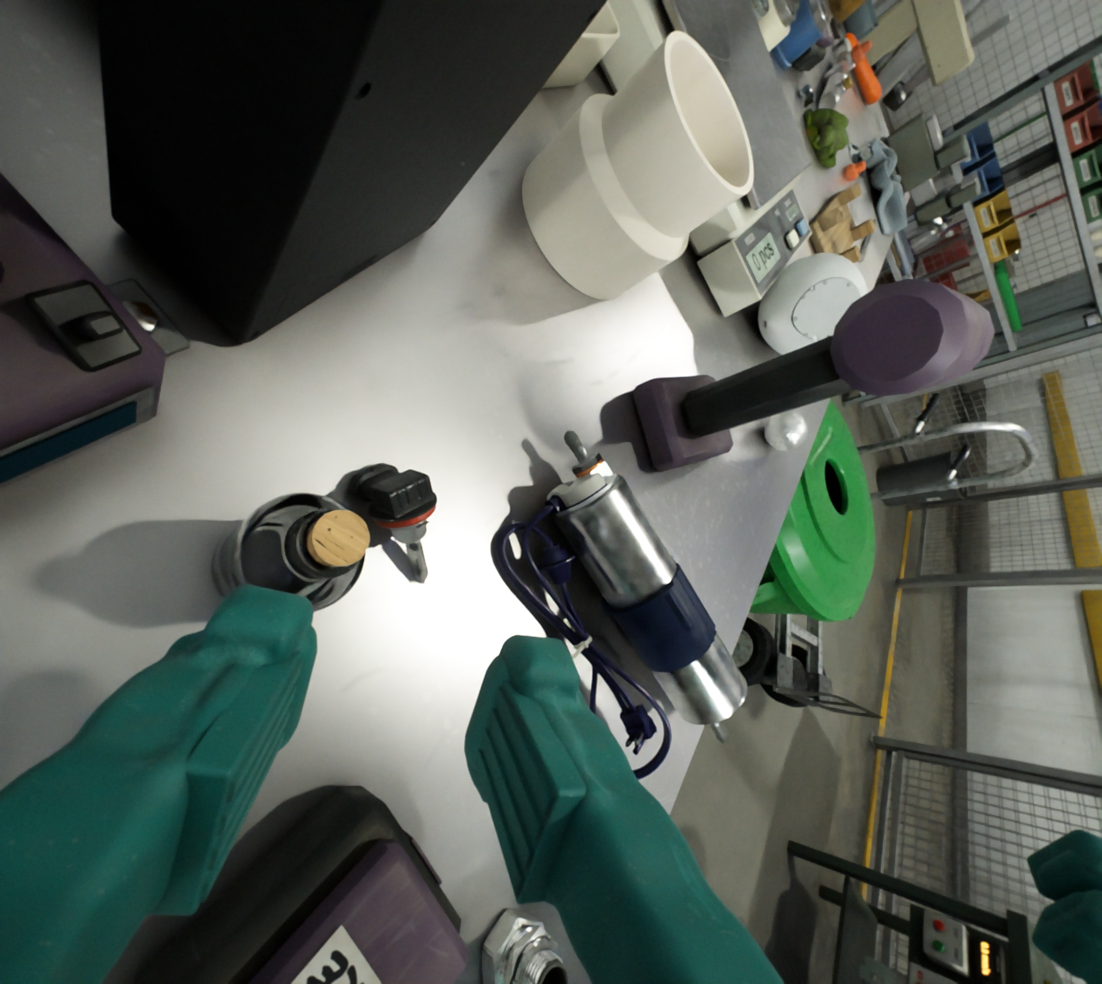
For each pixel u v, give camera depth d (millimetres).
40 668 160
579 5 169
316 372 236
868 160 1143
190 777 59
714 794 1792
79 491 174
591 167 309
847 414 3599
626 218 319
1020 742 3516
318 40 104
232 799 62
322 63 106
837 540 1023
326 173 134
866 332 261
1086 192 2457
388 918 161
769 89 537
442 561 261
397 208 209
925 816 3076
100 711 66
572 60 377
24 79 187
